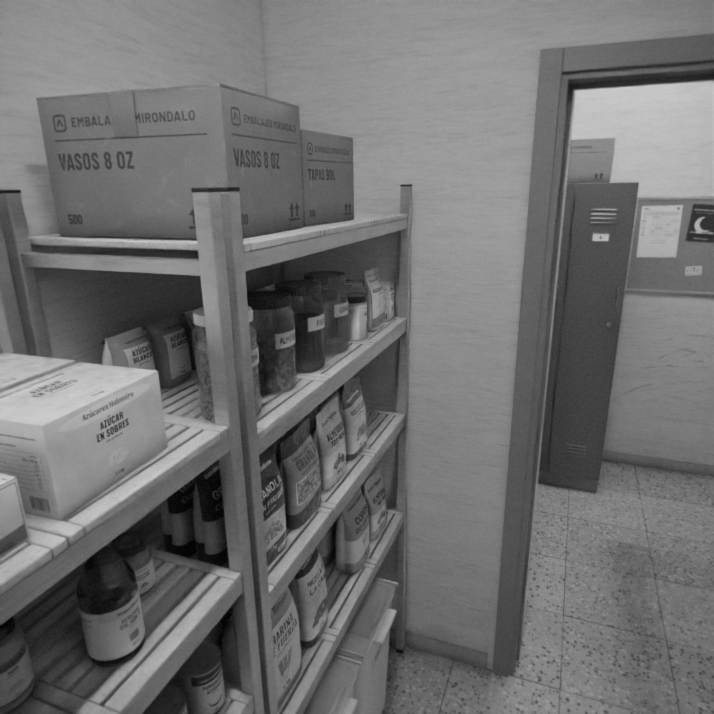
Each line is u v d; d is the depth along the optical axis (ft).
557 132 5.071
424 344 6.139
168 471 2.503
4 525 1.904
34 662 2.612
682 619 7.860
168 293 4.810
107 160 3.153
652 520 10.156
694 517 10.231
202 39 4.900
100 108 3.076
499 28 5.005
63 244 3.335
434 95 5.363
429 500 6.693
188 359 4.118
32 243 3.423
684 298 10.892
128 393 2.398
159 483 2.465
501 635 6.825
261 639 3.556
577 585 8.545
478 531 6.573
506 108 5.171
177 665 2.722
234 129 2.971
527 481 6.160
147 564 3.000
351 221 4.557
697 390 11.284
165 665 2.623
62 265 3.259
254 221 3.251
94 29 3.843
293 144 3.634
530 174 5.259
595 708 6.550
